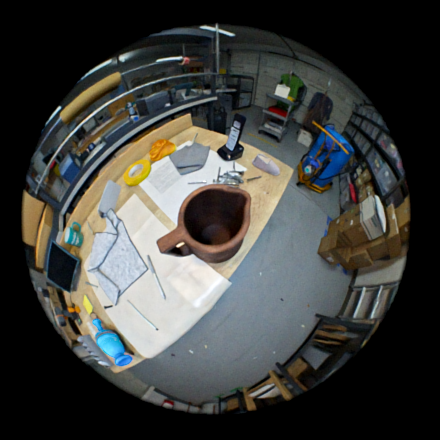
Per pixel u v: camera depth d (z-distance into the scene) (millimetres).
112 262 282
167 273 286
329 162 844
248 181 393
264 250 1079
